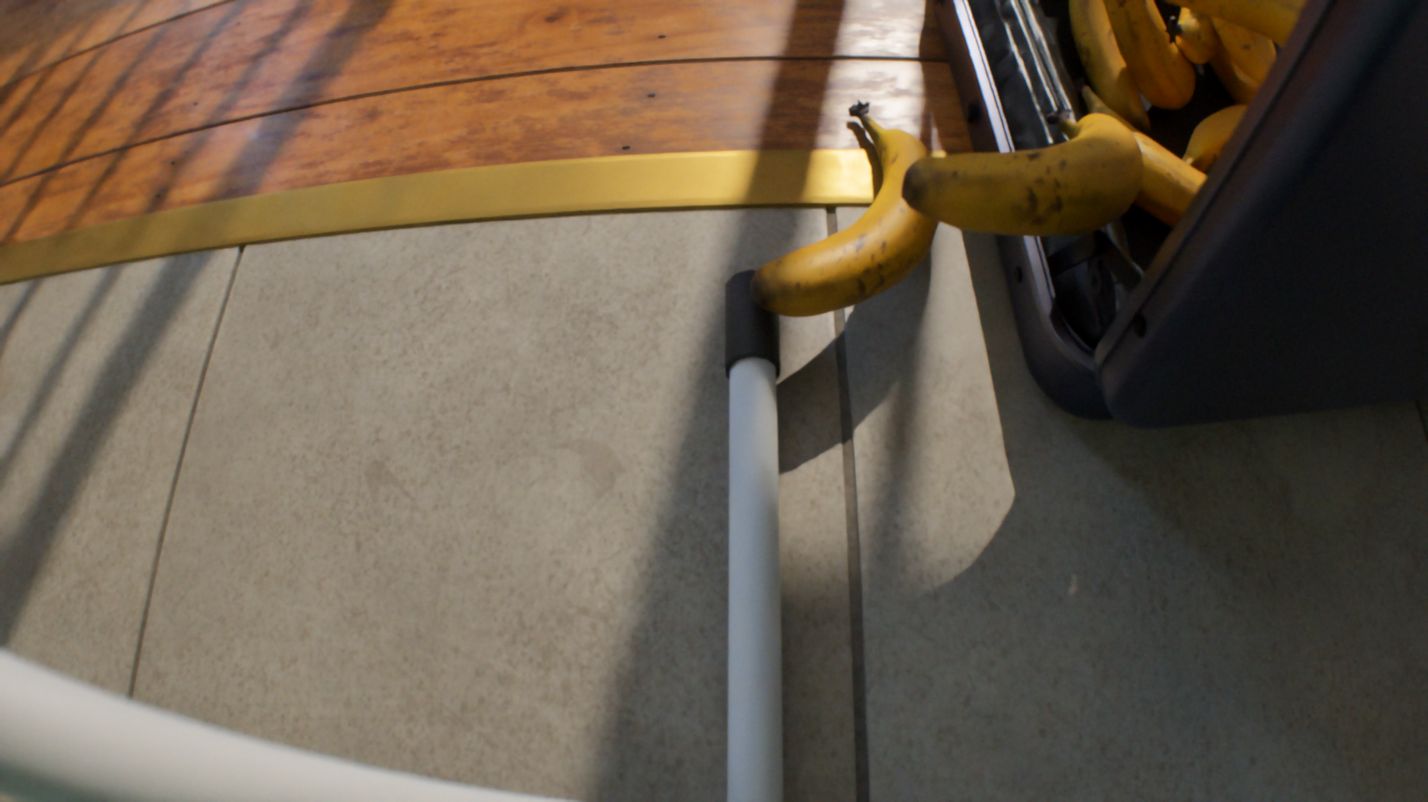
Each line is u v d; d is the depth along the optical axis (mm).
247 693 315
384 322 397
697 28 478
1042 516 332
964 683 305
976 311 379
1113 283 330
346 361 389
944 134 430
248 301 412
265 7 542
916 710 302
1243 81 406
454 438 366
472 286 403
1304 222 170
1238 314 210
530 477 355
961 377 364
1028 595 318
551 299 396
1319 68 137
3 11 662
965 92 415
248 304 411
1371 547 308
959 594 321
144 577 341
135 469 369
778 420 360
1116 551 322
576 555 338
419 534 346
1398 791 256
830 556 332
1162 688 295
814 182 415
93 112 520
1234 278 193
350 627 328
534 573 336
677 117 445
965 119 421
